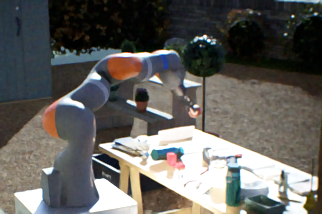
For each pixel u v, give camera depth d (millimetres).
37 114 8450
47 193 3328
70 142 3258
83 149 3260
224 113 8216
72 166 3283
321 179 1844
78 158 3272
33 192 3516
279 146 6947
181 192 3582
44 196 3379
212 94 9159
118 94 7675
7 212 5522
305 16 10204
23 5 8789
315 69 10504
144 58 3658
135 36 12579
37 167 6554
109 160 6309
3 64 8881
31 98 9157
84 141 3243
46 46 9058
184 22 12656
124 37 12505
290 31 11136
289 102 8631
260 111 8254
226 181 3293
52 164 6615
